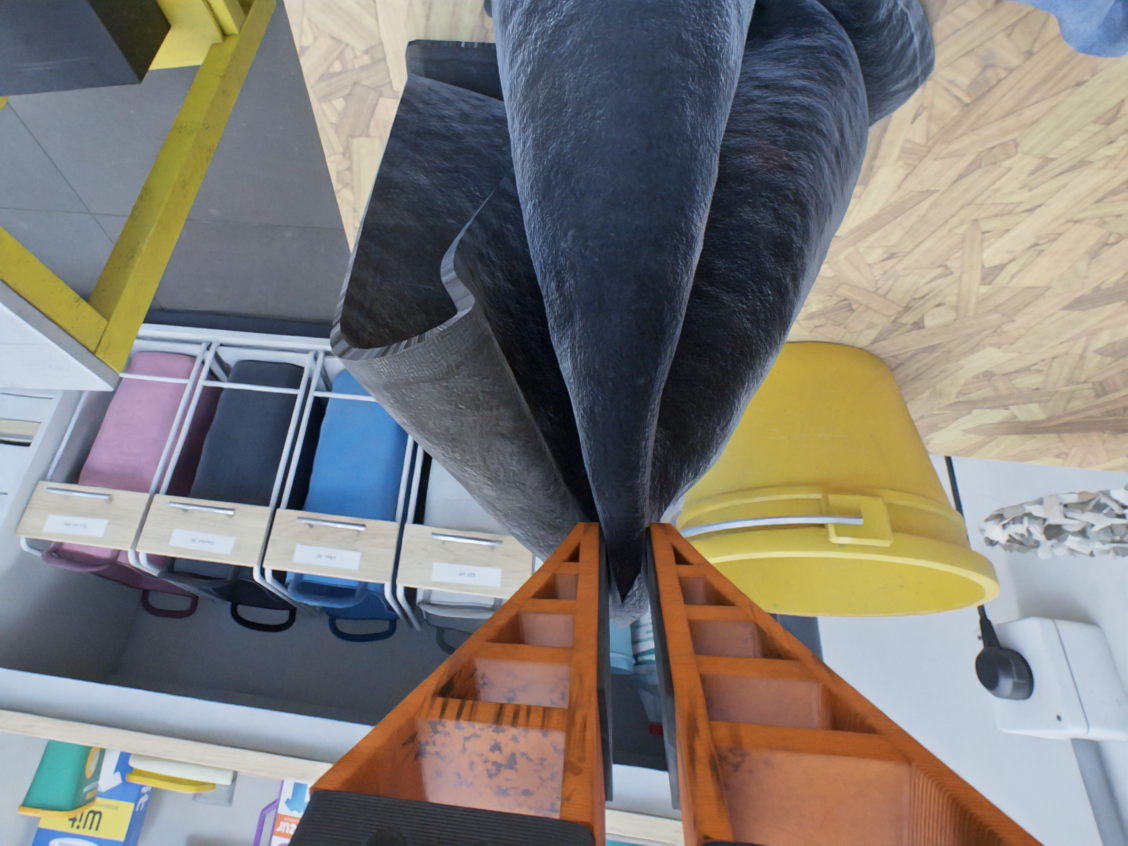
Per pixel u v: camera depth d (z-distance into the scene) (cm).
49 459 141.0
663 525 12.1
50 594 145.0
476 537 121.7
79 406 147.3
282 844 139.8
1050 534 40.3
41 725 111.4
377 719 160.3
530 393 15.5
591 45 12.9
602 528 11.9
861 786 6.7
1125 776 50.4
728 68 13.0
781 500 35.9
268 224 128.2
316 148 108.9
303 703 163.1
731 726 7.2
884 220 31.9
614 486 11.4
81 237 140.4
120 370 57.5
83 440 152.0
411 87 21.9
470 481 12.8
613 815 100.4
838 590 45.3
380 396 12.7
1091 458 49.9
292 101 101.0
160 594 183.8
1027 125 26.5
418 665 170.6
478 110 22.2
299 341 152.6
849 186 19.1
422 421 12.4
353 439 143.2
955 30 23.6
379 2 25.6
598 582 10.6
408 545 125.8
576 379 12.2
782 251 15.2
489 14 24.8
